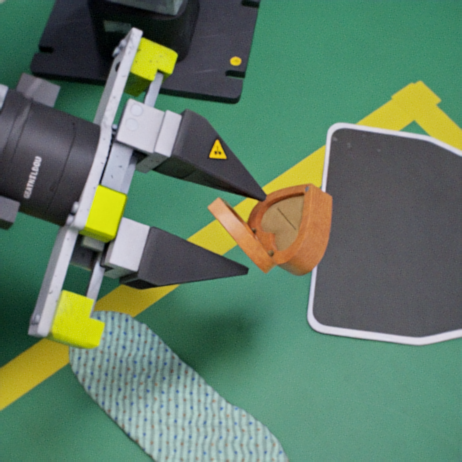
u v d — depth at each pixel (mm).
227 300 543
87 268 383
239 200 577
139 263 357
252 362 524
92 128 359
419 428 505
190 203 576
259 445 494
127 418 498
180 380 512
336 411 509
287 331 534
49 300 344
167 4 558
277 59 636
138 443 492
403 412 510
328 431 503
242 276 551
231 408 504
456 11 666
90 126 360
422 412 510
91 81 617
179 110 612
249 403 511
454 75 634
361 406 511
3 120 333
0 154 332
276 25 652
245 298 544
